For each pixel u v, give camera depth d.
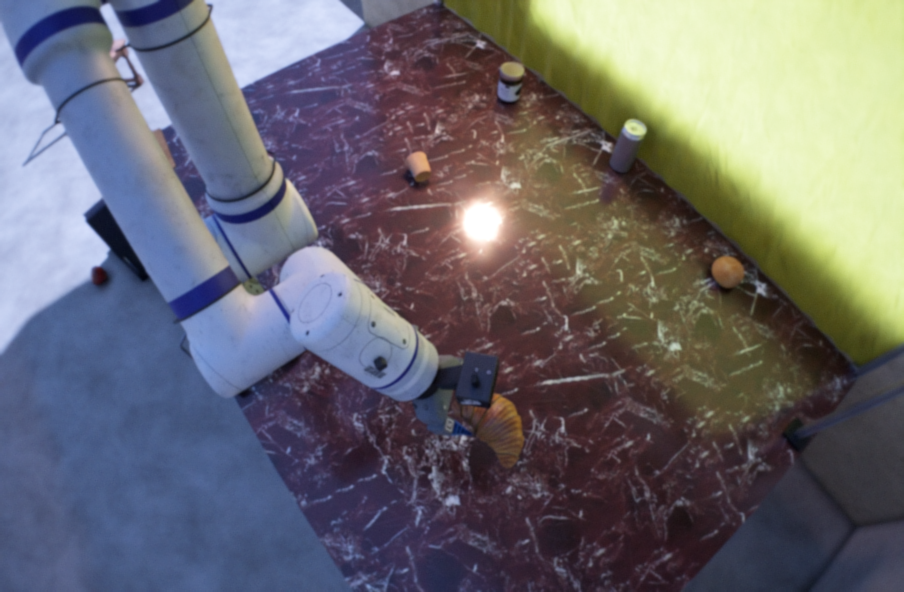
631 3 1.204
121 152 0.562
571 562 0.988
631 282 1.295
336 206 1.389
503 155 1.485
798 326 1.244
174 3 0.613
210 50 0.701
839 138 0.944
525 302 1.263
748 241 1.318
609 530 1.018
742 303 1.273
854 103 0.880
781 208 1.168
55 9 0.494
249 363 0.656
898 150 0.845
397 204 1.395
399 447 1.095
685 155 1.334
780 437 1.107
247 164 0.871
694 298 1.277
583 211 1.396
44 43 0.495
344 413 1.127
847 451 1.564
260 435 1.098
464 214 1.383
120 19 0.611
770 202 1.196
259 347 0.657
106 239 1.759
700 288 1.291
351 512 1.029
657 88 1.290
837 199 1.019
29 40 0.491
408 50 1.709
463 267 1.306
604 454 1.093
